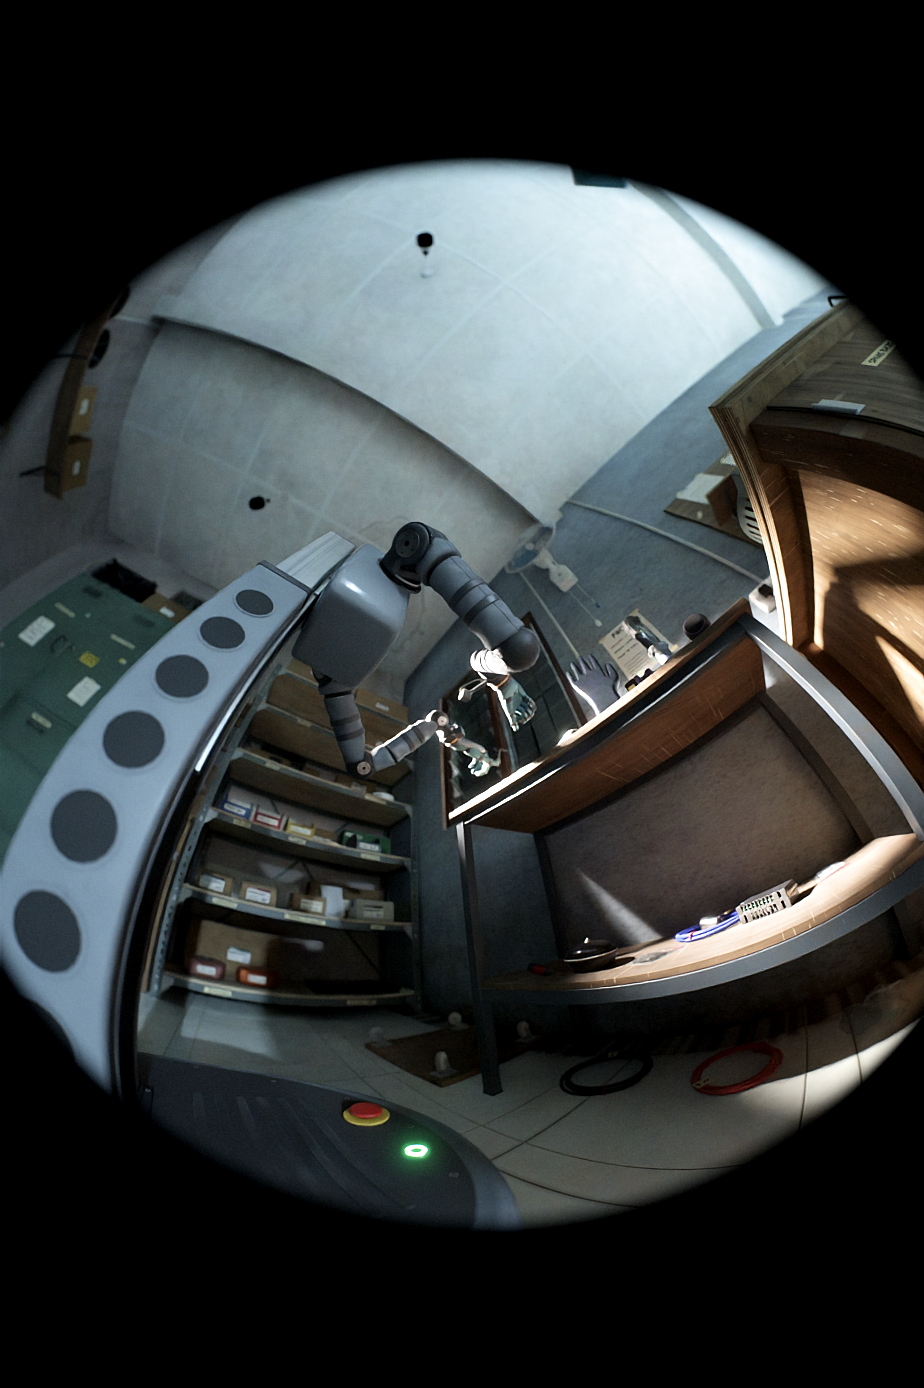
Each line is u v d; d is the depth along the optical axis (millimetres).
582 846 899
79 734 92
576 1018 522
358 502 2011
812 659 454
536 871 989
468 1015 802
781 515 280
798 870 373
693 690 555
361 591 428
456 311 984
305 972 1036
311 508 1958
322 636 451
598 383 1416
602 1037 460
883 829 237
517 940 878
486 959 921
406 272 678
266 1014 600
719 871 530
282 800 1656
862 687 331
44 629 555
